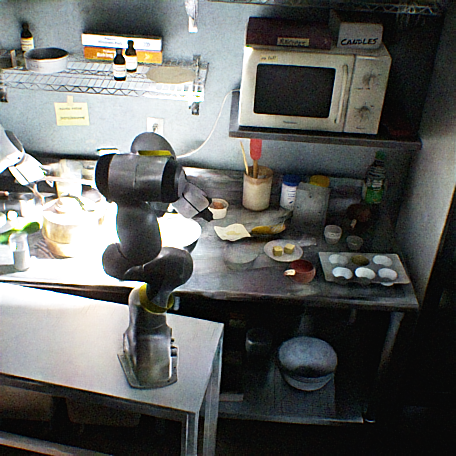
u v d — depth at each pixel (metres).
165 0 2.525
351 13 2.324
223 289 2.309
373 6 2.500
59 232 2.360
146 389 1.861
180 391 1.862
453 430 2.833
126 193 1.532
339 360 2.985
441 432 2.846
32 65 2.412
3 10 2.576
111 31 2.600
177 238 2.532
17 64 2.492
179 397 1.843
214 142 2.839
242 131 2.344
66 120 2.812
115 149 2.712
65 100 2.767
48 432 2.816
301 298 2.297
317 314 3.022
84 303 2.170
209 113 2.768
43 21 2.592
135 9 2.549
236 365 2.915
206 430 2.353
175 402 1.827
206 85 2.702
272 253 2.503
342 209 2.827
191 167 2.870
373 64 2.203
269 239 2.597
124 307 2.163
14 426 2.874
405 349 2.692
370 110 2.287
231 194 2.889
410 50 2.584
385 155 2.833
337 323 2.989
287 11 2.526
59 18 2.582
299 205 2.597
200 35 2.592
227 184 2.897
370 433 2.731
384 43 2.574
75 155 2.906
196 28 2.573
